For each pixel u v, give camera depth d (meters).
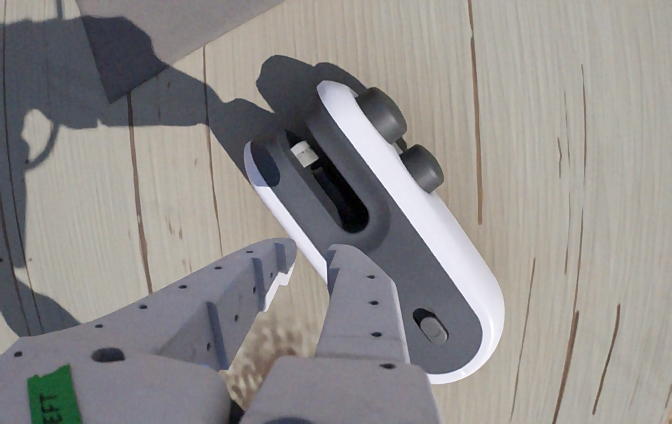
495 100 0.159
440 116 0.165
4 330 0.252
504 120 0.160
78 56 0.194
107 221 0.209
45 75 0.201
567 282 0.167
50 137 0.208
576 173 0.158
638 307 0.161
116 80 0.191
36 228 0.223
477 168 0.166
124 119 0.195
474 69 0.159
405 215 0.140
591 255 0.162
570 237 0.163
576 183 0.158
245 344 0.205
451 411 0.190
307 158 0.155
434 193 0.158
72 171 0.208
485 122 0.162
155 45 0.183
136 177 0.199
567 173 0.159
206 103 0.184
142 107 0.192
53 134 0.207
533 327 0.174
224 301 0.086
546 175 0.161
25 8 0.197
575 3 0.144
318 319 0.194
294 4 0.168
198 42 0.179
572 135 0.155
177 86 0.186
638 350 0.164
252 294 0.100
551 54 0.151
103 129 0.199
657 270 0.156
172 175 0.195
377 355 0.066
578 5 0.144
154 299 0.082
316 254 0.148
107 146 0.200
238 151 0.186
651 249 0.155
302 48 0.171
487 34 0.155
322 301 0.191
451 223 0.146
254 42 0.175
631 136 0.149
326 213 0.147
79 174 0.207
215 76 0.181
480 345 0.143
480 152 0.165
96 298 0.221
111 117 0.196
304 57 0.172
